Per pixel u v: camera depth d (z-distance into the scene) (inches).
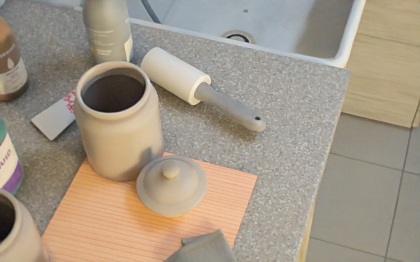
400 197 80.05
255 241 36.87
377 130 86.19
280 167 39.82
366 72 80.75
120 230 37.37
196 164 38.46
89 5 40.66
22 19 47.99
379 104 84.11
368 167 82.74
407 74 78.94
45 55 45.77
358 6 49.88
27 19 47.98
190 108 42.70
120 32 41.82
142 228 37.42
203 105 42.83
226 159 40.24
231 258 35.90
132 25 47.40
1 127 36.15
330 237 76.97
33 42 46.56
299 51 64.23
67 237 37.16
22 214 32.43
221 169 39.73
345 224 77.96
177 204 36.73
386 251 75.88
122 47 42.76
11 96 42.93
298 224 37.47
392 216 78.48
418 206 79.25
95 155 37.81
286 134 41.30
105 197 38.70
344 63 46.74
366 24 75.29
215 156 40.39
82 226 37.56
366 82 81.98
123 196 38.71
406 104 82.65
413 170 82.36
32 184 39.40
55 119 41.47
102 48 42.39
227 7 68.16
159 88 43.77
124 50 43.06
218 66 44.86
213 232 36.88
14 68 41.63
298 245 36.67
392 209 79.05
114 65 37.49
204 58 45.33
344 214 78.77
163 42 46.32
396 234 77.05
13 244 31.36
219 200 38.44
